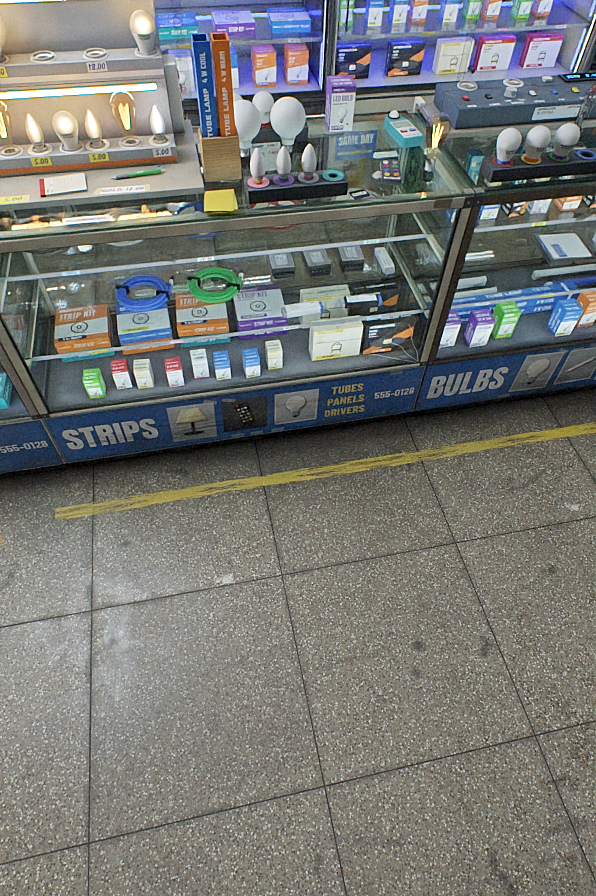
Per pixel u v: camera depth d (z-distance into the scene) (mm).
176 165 1481
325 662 1663
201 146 1395
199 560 1850
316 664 1659
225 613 1745
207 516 1950
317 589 1798
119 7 1348
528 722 1576
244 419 1994
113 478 2036
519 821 1436
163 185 1420
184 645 1684
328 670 1649
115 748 1516
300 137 1609
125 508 1961
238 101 1444
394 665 1661
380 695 1611
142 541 1887
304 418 2060
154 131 1433
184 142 1558
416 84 2677
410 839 1408
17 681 1613
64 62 1338
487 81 1715
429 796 1464
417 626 1733
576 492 2040
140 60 1365
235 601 1769
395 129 1614
